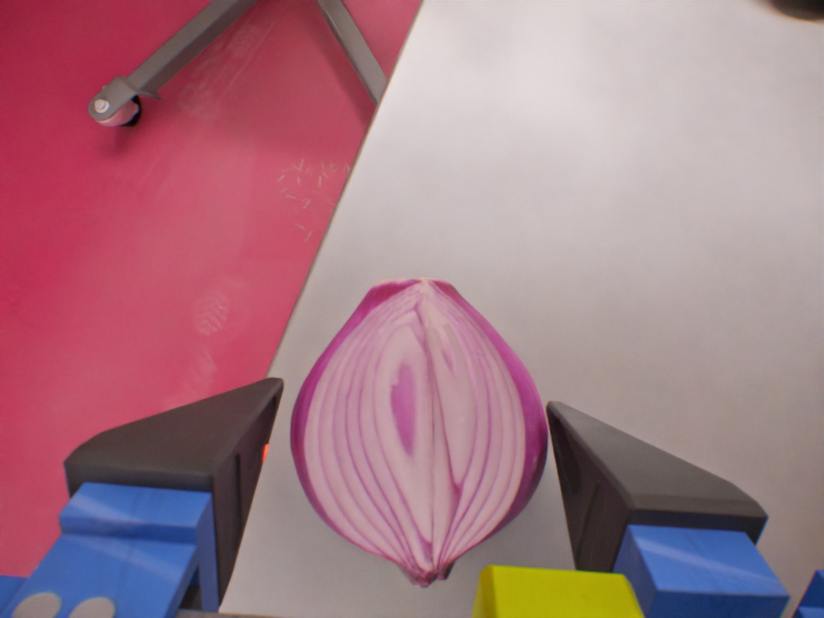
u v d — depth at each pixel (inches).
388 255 8.23
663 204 8.17
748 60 8.64
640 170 8.32
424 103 8.78
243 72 49.55
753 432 7.37
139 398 43.26
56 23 52.10
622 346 7.73
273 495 7.54
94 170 48.15
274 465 7.63
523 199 8.32
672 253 8.00
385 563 7.26
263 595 7.25
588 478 4.81
